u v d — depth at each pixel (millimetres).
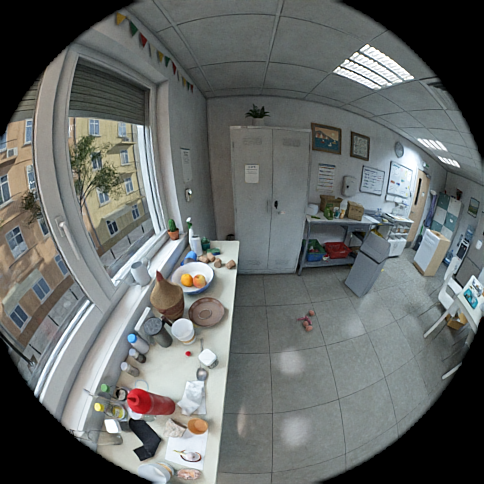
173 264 990
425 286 1236
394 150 1436
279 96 1407
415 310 1004
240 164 1490
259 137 1334
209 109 1554
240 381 925
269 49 523
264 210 1724
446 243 979
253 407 700
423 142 928
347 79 644
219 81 1050
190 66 704
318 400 650
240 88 1242
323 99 1242
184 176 1144
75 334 248
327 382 777
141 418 168
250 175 1541
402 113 660
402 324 954
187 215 1258
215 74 901
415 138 1004
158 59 404
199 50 510
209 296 768
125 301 554
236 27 299
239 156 1449
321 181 1941
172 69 583
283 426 508
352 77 592
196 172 1439
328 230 2315
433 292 1039
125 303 544
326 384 763
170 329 576
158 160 886
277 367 1018
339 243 2225
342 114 1388
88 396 131
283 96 1394
